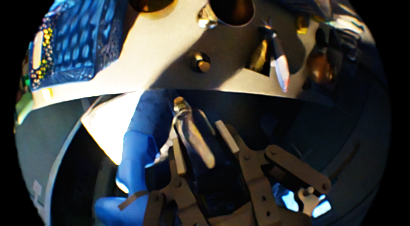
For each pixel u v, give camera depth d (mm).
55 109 400
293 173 54
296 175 52
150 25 175
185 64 249
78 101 744
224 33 222
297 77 346
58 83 85
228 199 3313
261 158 73
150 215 54
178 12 172
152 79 248
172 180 72
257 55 227
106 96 557
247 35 232
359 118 506
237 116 1632
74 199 981
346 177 593
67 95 176
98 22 70
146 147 444
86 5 66
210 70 271
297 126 1680
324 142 1128
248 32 227
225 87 309
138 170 352
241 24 128
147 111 429
